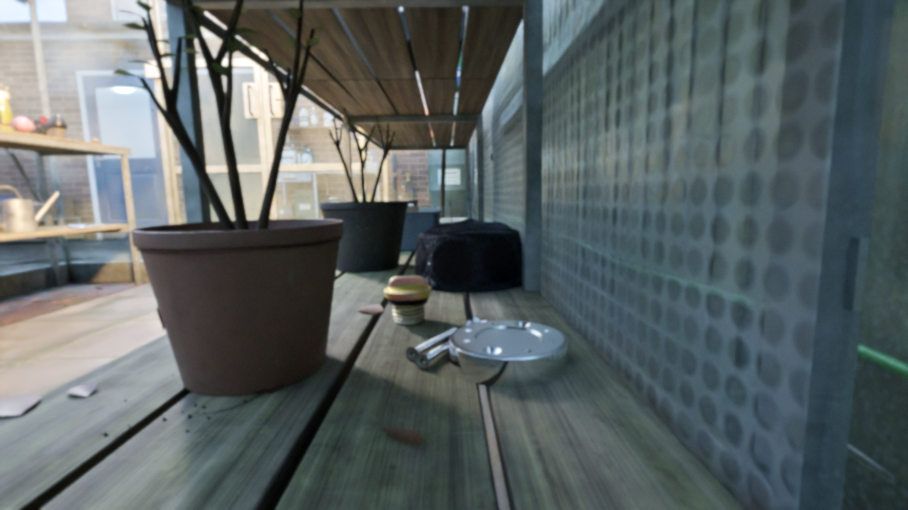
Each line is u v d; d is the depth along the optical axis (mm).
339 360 373
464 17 840
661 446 239
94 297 2243
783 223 197
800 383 189
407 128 1920
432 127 1816
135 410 291
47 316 1886
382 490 207
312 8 649
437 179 5040
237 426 268
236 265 283
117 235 5584
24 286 2379
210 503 201
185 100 581
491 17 694
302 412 284
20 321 1824
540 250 618
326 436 255
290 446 245
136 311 1944
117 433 262
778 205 200
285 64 920
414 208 1099
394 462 229
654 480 211
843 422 189
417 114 1517
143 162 5472
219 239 274
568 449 238
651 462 225
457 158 5003
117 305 2061
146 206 5548
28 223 2023
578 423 264
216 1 567
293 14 341
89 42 5274
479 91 1194
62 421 278
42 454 242
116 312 1933
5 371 1283
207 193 334
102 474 223
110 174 5495
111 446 253
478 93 1217
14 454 242
